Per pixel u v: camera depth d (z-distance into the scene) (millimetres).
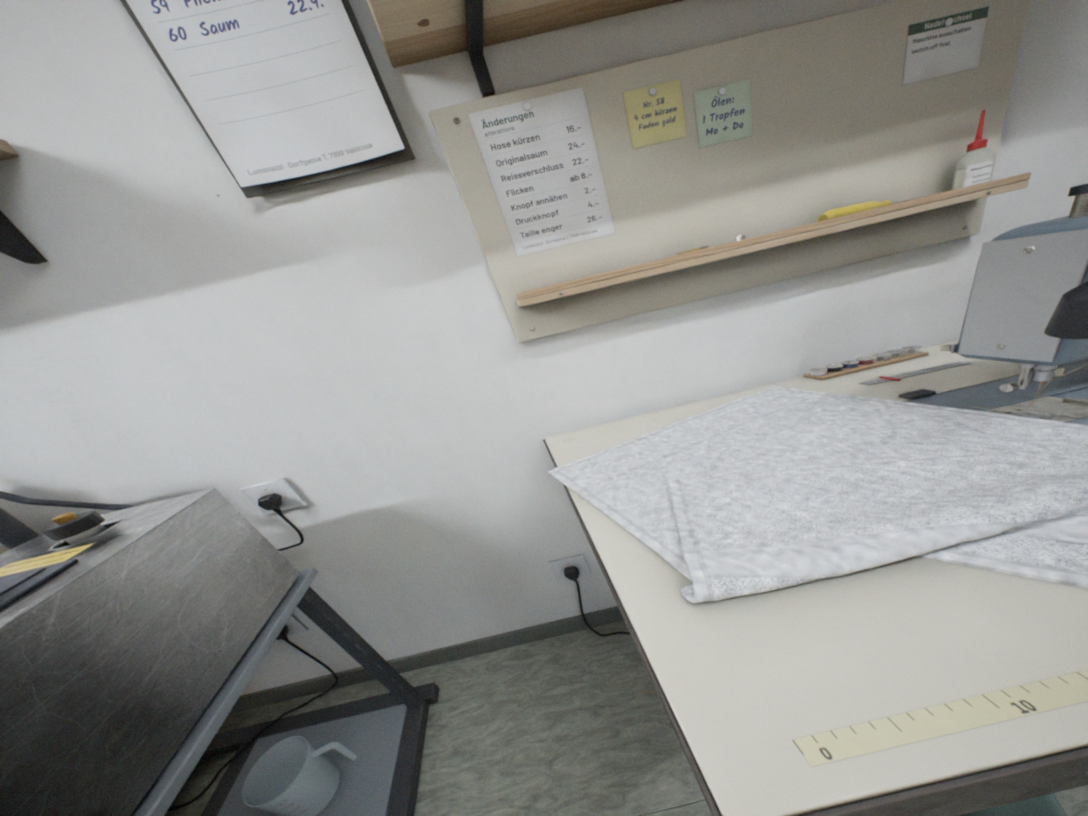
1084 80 529
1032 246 329
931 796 165
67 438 606
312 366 596
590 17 435
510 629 962
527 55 452
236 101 429
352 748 792
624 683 833
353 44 416
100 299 521
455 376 630
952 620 225
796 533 301
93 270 504
